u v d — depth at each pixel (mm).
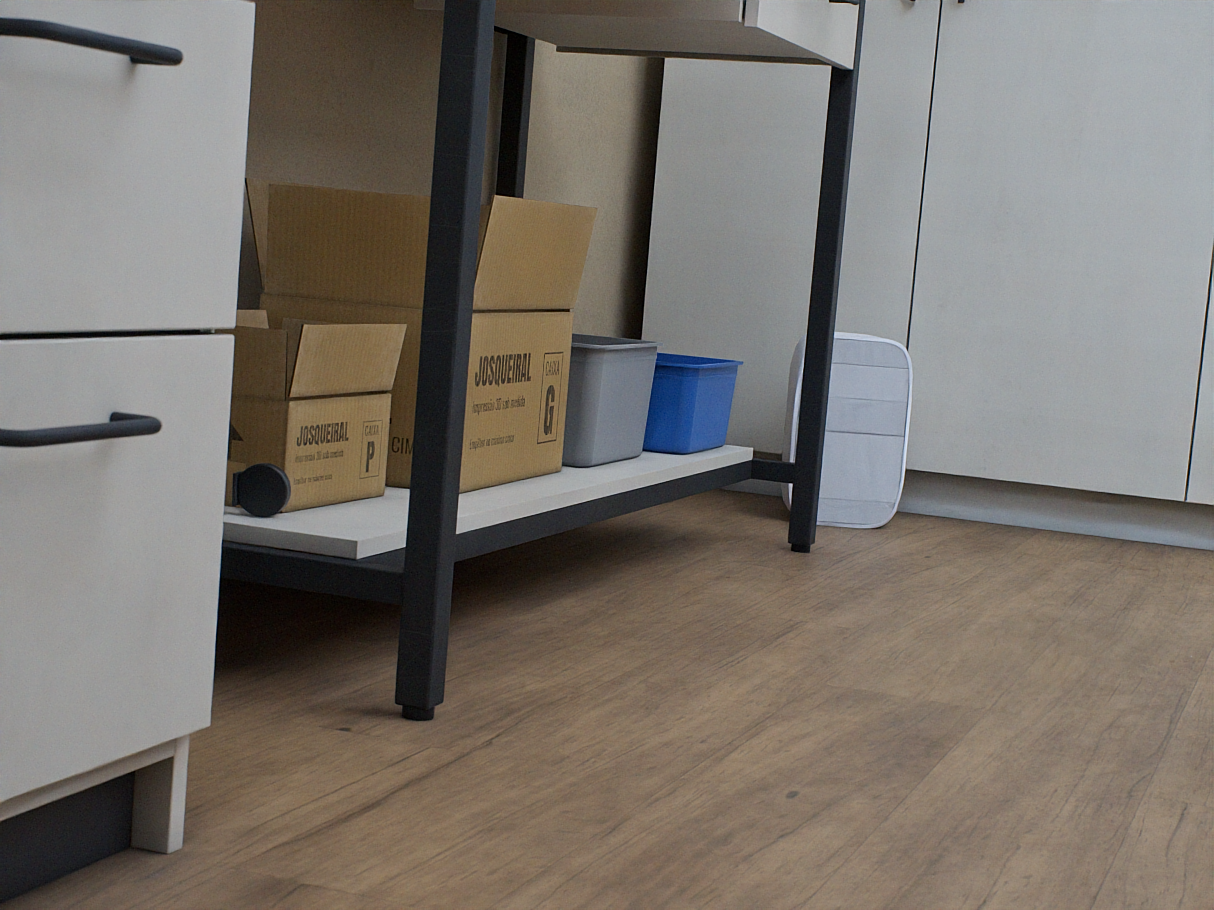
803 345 3407
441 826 1519
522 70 3172
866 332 3625
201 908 1299
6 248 1131
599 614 2431
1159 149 3426
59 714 1230
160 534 1311
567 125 3484
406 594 1826
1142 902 1475
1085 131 3467
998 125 3518
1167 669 2379
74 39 1105
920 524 3526
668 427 2881
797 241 3658
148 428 1214
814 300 3034
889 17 3571
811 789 1712
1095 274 3478
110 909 1284
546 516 2317
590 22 2741
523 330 2385
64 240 1180
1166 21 3408
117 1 1202
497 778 1665
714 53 3032
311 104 2654
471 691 1970
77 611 1235
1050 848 1595
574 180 3543
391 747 1736
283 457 2001
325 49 2673
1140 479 3475
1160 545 3510
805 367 3046
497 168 3231
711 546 3061
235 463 2022
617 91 3689
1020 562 3162
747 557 2981
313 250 2286
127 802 1400
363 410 2132
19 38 1121
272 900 1325
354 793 1588
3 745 1181
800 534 3067
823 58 2848
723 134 3692
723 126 3691
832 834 1583
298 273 2296
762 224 3678
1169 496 3460
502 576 2642
